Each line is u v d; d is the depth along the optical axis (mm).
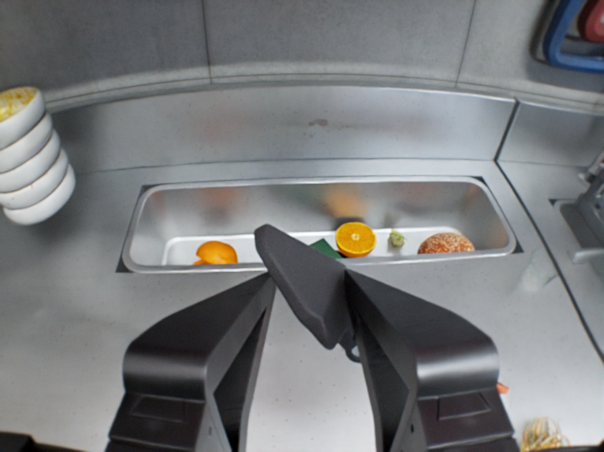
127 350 71
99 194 566
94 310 421
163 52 480
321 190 602
